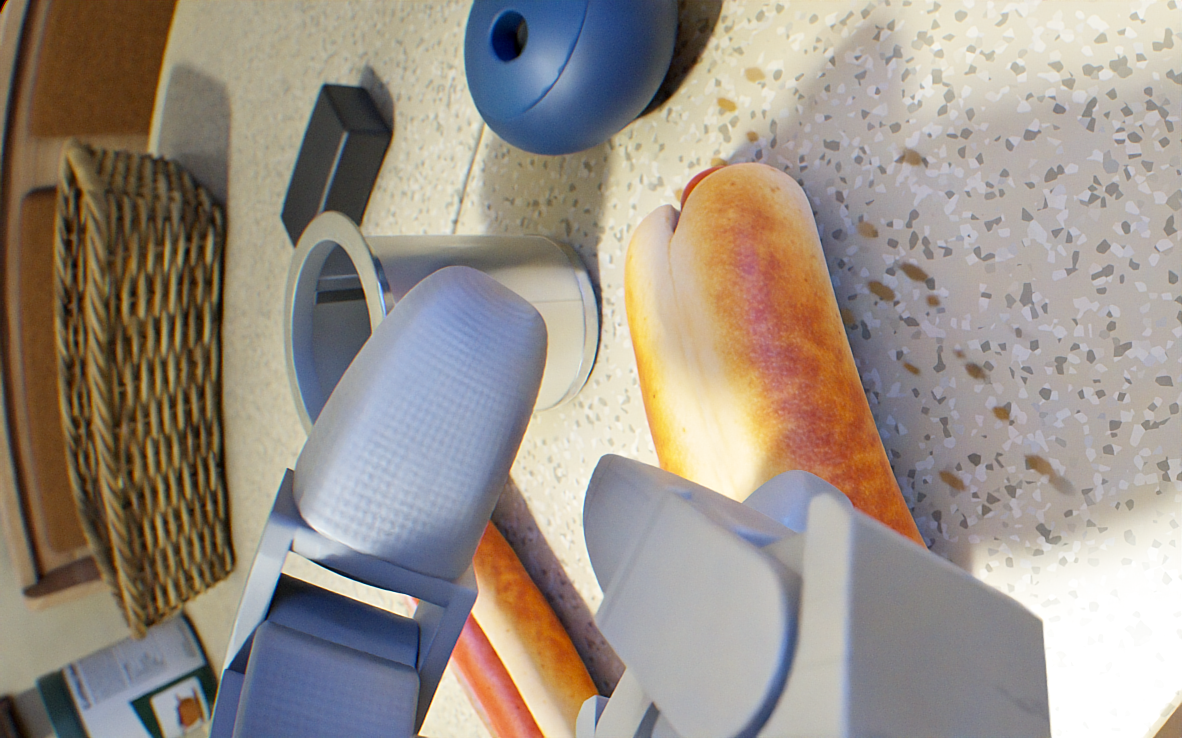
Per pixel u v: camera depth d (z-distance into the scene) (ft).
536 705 0.595
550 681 0.611
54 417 1.194
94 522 0.776
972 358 0.504
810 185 0.489
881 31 0.443
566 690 0.622
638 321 0.417
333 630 0.191
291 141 0.605
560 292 0.513
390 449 0.182
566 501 0.633
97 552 0.744
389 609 0.787
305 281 0.368
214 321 0.735
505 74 0.361
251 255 0.688
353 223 0.331
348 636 0.196
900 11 0.436
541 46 0.355
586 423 0.599
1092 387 0.492
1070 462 0.512
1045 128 0.444
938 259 0.487
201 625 1.150
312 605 0.187
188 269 0.639
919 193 0.475
